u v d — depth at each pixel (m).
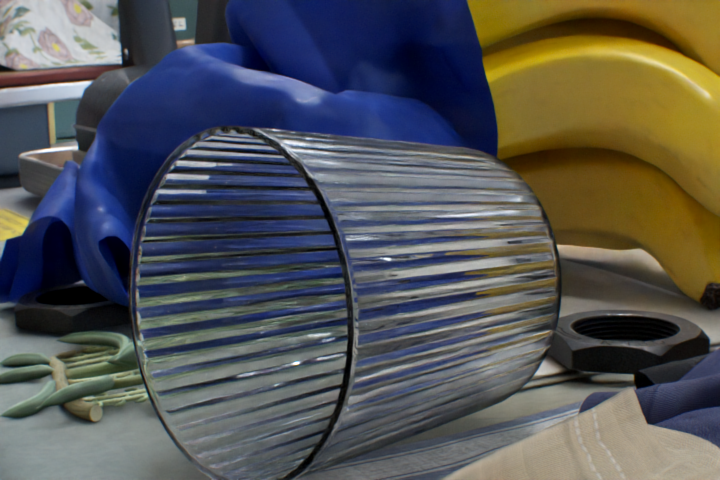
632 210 0.599
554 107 0.595
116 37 1.336
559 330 0.511
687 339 0.498
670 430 0.369
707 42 0.587
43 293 0.624
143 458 0.445
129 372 0.525
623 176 0.605
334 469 0.422
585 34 0.628
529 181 0.626
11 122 1.317
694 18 0.588
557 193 0.624
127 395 0.499
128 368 0.531
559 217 0.627
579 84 0.589
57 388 0.506
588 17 0.618
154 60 1.029
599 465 0.343
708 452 0.329
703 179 0.551
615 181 0.607
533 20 0.614
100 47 1.309
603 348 0.492
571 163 0.619
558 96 0.594
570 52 0.593
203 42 0.923
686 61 0.581
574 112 0.591
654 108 0.568
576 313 0.532
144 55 1.028
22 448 0.461
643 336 0.529
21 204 1.035
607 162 0.611
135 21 1.032
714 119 0.552
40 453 0.455
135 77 0.971
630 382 0.495
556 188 0.624
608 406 0.355
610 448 0.347
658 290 0.608
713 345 0.529
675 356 0.494
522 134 0.602
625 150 0.598
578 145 0.611
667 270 0.580
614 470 0.341
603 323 0.530
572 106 0.592
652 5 0.597
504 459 0.349
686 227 0.573
